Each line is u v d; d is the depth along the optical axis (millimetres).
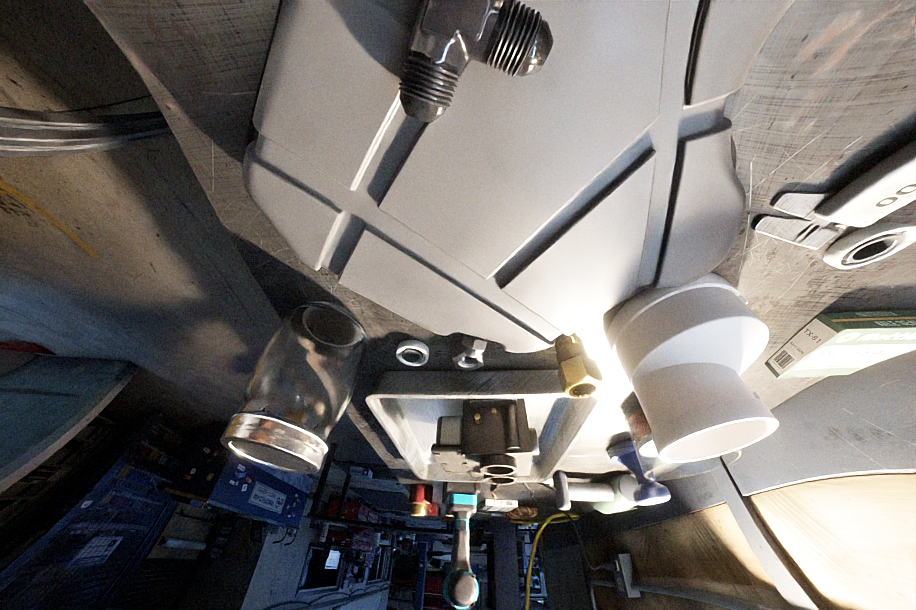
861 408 257
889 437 243
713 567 428
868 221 138
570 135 96
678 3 67
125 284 1486
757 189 145
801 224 153
